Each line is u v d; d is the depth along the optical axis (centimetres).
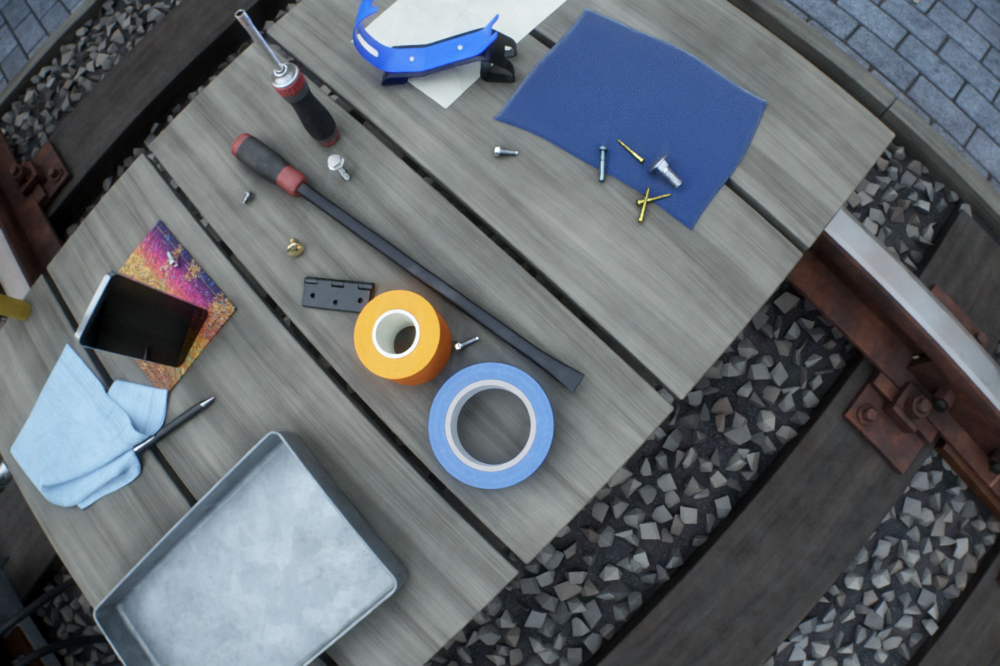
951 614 83.0
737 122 60.5
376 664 52.3
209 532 55.0
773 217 58.9
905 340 84.6
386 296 52.6
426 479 56.0
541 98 62.1
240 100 64.8
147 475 56.9
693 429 95.6
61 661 92.7
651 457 95.6
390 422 56.6
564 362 56.9
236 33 114.3
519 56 63.5
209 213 62.1
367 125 103.6
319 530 54.6
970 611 81.5
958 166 95.3
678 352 56.4
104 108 109.7
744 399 96.4
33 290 62.1
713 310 57.0
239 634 52.9
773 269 57.5
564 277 58.4
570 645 90.5
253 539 54.7
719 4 63.9
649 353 56.6
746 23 63.2
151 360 53.1
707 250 58.2
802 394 95.3
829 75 104.1
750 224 58.4
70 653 93.0
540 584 91.2
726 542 87.1
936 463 89.8
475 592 53.2
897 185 101.8
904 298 75.5
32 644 84.8
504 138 61.6
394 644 52.6
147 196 63.2
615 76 62.3
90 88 114.3
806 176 59.2
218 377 58.4
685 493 94.0
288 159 62.7
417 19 65.4
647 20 63.8
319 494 55.3
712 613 85.1
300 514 55.0
